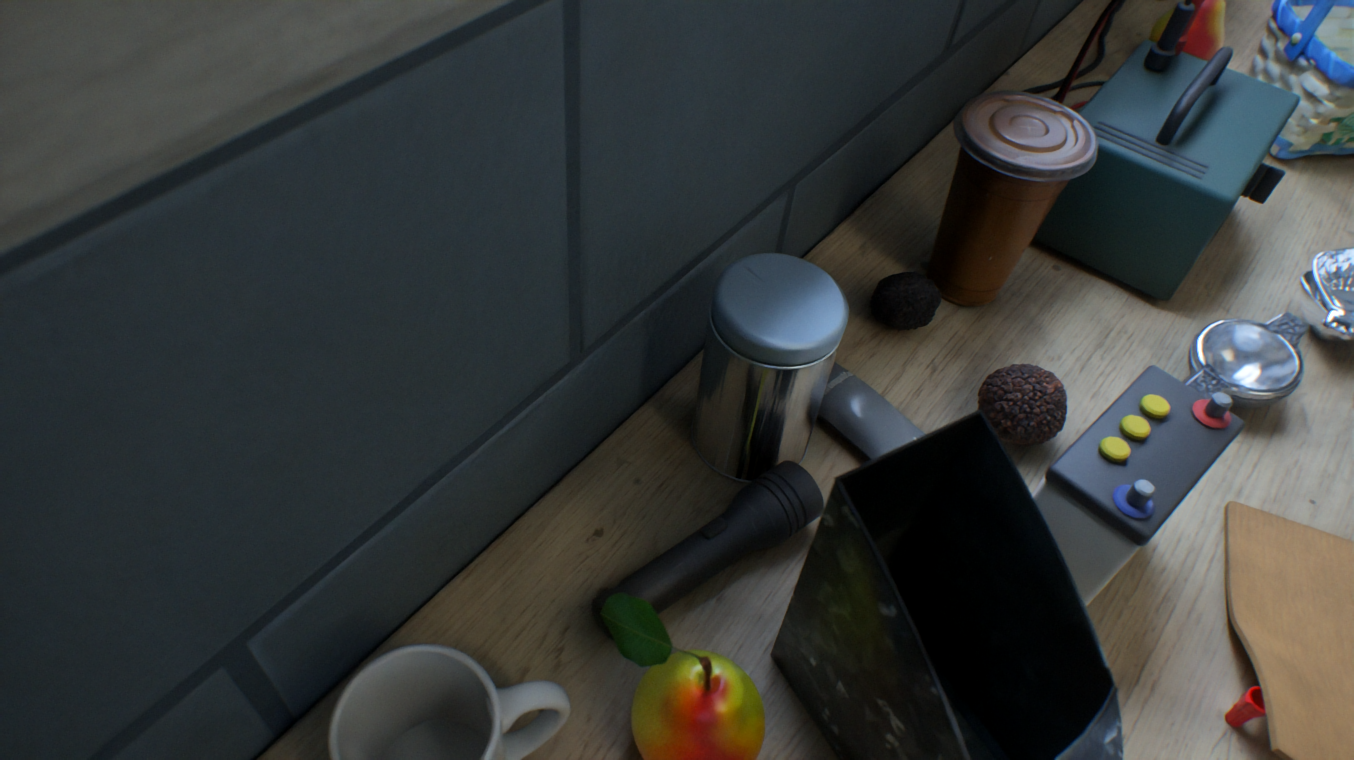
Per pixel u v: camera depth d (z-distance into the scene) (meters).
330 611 0.499
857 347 0.736
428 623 0.566
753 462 0.627
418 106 0.357
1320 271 0.751
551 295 0.509
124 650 0.385
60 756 0.387
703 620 0.577
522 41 0.385
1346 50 0.966
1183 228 0.728
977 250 0.721
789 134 0.653
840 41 0.639
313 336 0.377
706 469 0.652
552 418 0.589
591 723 0.531
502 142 0.408
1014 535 0.456
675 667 0.478
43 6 0.236
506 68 0.386
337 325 0.385
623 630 0.496
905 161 0.914
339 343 0.392
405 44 0.338
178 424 0.345
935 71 0.843
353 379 0.412
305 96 0.315
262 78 0.297
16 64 0.238
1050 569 0.441
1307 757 0.501
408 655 0.458
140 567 0.367
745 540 0.582
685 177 0.562
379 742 0.495
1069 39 1.075
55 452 0.308
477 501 0.567
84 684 0.377
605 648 0.561
